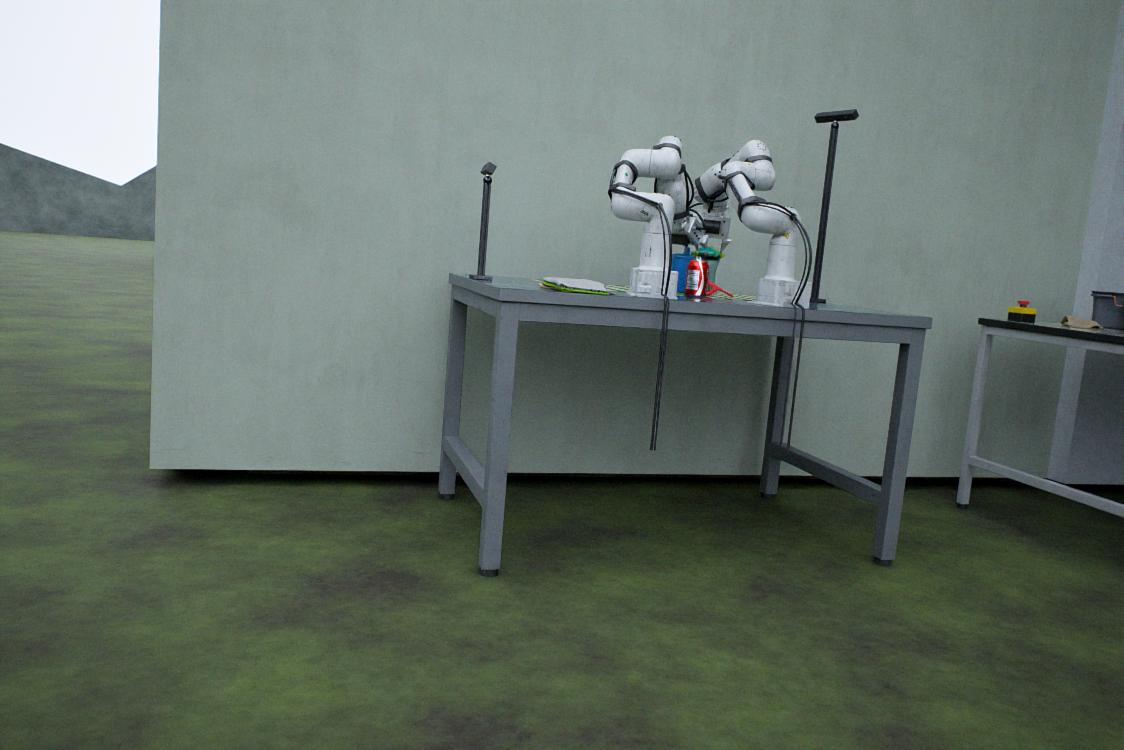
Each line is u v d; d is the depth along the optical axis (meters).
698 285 2.676
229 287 2.953
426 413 3.196
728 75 3.320
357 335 3.090
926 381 3.762
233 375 2.997
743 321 2.527
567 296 2.359
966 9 3.553
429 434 3.211
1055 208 3.812
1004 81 3.650
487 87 3.086
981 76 3.617
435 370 3.182
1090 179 3.839
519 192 3.171
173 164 2.853
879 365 3.687
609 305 2.396
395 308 3.112
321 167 2.976
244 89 2.877
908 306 3.683
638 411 3.421
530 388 3.289
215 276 2.936
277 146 2.929
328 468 3.130
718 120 3.336
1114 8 3.744
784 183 3.448
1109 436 3.950
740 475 3.698
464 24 3.034
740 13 3.297
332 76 2.944
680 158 2.640
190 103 2.840
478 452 3.271
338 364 3.086
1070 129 3.773
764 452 3.492
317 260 3.017
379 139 3.014
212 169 2.886
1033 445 3.968
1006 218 3.751
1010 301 3.819
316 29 2.909
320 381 3.078
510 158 3.144
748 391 3.538
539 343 3.273
